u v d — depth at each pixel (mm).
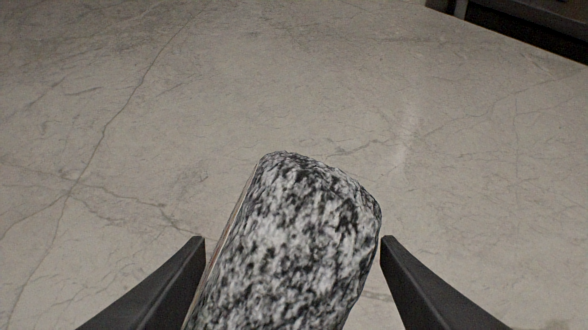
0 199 504
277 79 627
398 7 742
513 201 479
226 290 135
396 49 665
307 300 133
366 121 567
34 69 664
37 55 687
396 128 557
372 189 496
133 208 490
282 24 719
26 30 736
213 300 138
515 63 635
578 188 488
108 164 533
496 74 620
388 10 736
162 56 673
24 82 644
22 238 469
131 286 429
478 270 428
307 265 134
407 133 551
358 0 760
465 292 414
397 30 697
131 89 624
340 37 690
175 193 502
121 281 433
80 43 704
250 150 541
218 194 499
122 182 515
